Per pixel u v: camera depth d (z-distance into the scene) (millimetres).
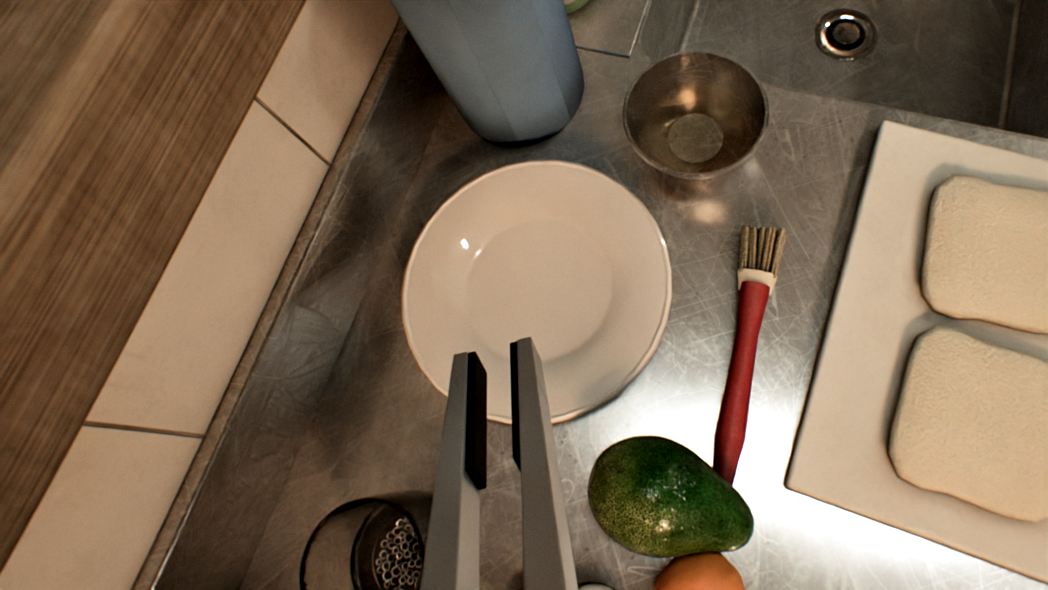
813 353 536
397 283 594
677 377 541
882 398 504
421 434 547
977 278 516
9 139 89
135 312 108
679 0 800
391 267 600
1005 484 466
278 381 505
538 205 581
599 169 611
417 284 561
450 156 632
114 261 103
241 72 117
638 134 586
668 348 550
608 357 525
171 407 428
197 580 471
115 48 95
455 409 160
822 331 541
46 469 100
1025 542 463
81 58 93
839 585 480
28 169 88
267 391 496
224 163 423
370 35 534
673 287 567
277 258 491
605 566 500
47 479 101
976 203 536
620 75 642
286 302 493
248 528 512
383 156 570
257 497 514
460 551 135
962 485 469
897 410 492
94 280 100
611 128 624
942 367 497
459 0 442
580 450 530
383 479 538
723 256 571
